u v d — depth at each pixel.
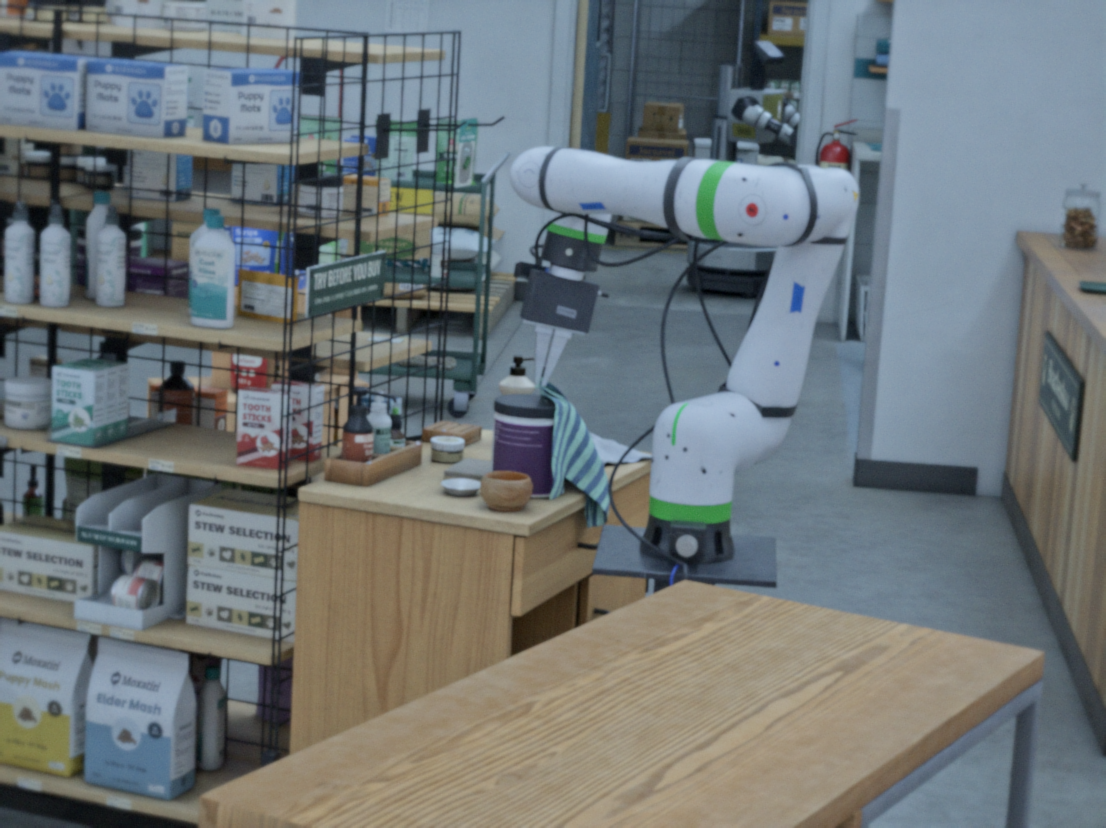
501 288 11.606
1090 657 6.054
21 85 4.325
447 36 11.957
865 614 6.813
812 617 3.100
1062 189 8.167
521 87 11.971
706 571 3.898
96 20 4.561
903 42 8.124
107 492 4.482
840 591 7.041
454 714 2.640
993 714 2.866
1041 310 7.632
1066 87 8.103
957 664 2.932
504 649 4.090
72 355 10.010
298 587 4.221
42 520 4.675
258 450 4.286
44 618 4.453
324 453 4.434
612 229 4.056
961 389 8.326
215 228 4.233
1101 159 8.137
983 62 8.113
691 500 3.929
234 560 4.387
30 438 4.417
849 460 8.844
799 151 11.927
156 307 4.448
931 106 8.155
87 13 4.559
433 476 4.328
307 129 9.062
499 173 12.061
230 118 4.200
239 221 4.527
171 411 4.768
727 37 16.719
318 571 4.201
